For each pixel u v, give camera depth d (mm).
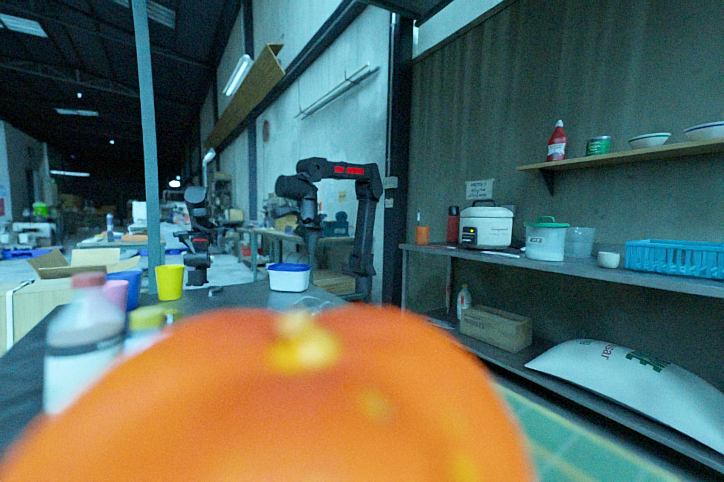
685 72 1268
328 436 102
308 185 811
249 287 1068
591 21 1516
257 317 198
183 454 102
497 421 149
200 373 143
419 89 2461
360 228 995
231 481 90
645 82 1357
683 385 1053
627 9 1412
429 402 139
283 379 135
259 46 6165
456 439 129
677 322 1289
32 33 10382
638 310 1380
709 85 1219
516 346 1486
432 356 166
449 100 2210
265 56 4640
